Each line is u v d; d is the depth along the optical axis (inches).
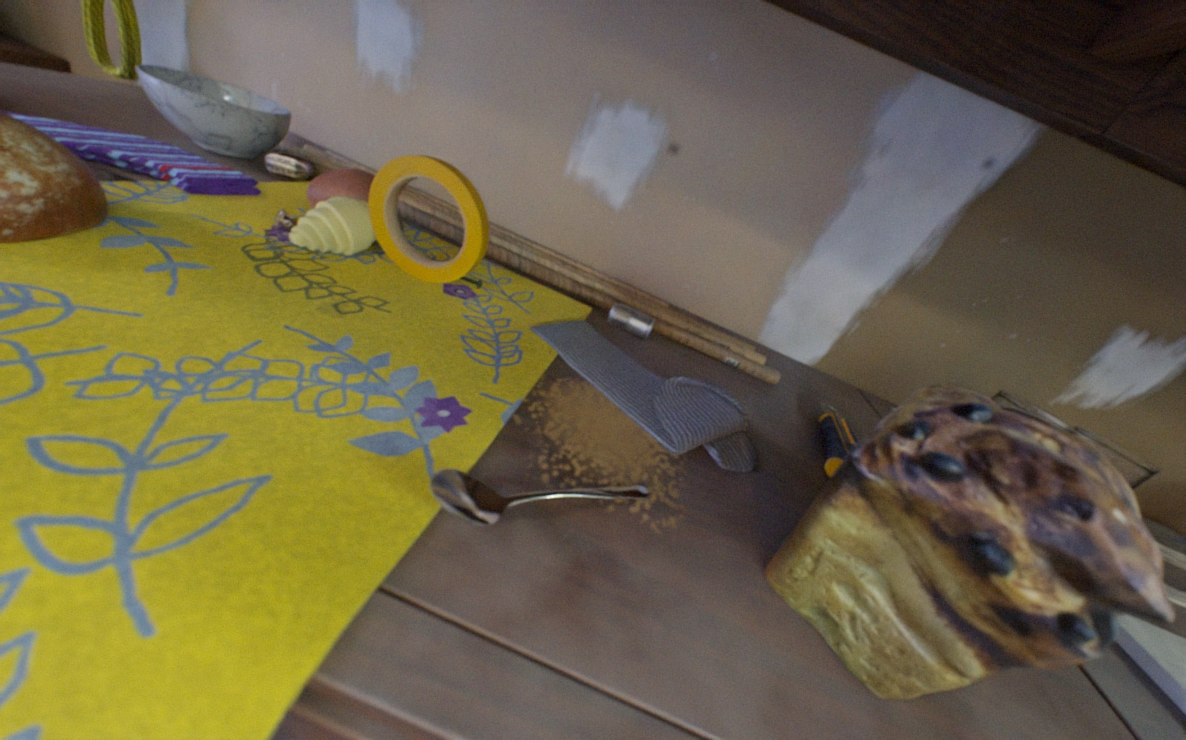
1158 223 19.19
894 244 21.89
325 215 12.98
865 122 19.82
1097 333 21.80
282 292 11.29
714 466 12.35
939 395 8.65
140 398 7.16
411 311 12.97
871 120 19.73
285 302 10.97
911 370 24.83
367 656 5.48
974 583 6.28
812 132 20.45
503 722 5.43
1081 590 5.47
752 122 20.80
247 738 4.74
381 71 23.49
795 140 20.76
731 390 17.74
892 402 26.02
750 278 24.39
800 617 8.77
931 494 6.40
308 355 9.62
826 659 8.13
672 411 13.20
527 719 5.55
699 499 10.79
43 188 8.95
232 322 9.59
